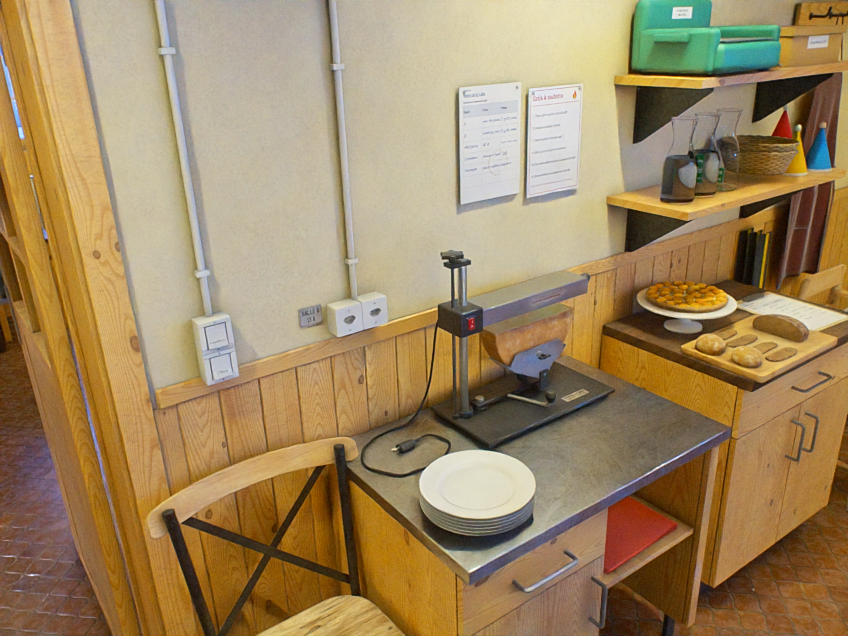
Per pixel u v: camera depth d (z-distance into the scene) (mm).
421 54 1733
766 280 3018
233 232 1586
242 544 1717
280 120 1574
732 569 2377
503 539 1534
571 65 2028
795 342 2207
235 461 1756
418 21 1703
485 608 1553
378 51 1664
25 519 2959
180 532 1582
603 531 1743
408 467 1796
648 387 2346
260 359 1715
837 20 2641
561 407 2001
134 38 1359
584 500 1649
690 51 1960
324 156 1662
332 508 1964
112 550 1919
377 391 1955
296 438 1843
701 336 2170
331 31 1571
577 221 2231
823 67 2243
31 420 3729
